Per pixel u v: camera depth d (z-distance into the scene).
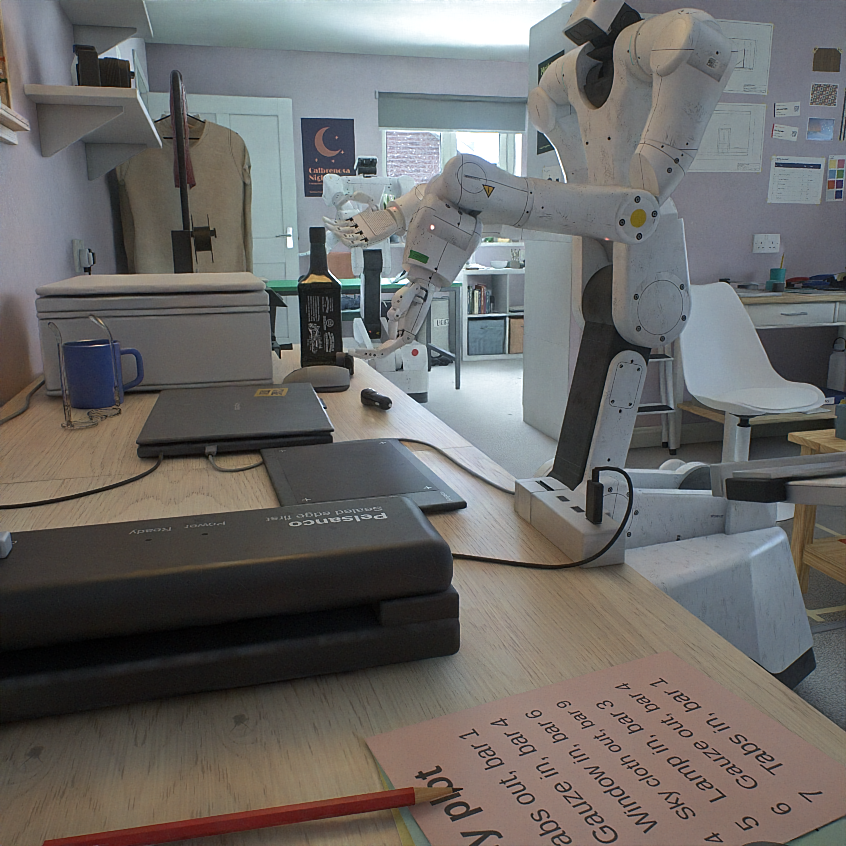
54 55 1.985
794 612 1.653
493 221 1.230
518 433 4.061
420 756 0.377
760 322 3.244
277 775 0.369
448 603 0.456
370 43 5.807
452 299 6.636
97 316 1.250
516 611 0.529
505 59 6.367
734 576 1.513
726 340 3.045
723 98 3.509
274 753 0.385
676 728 0.396
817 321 3.317
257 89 5.982
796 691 1.740
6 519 0.714
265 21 5.199
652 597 0.548
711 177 3.577
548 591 0.558
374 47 5.930
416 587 0.451
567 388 3.749
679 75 1.214
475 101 6.420
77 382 1.169
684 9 1.253
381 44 5.840
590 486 0.603
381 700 0.428
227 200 2.982
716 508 1.641
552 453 3.679
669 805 0.343
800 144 3.660
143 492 0.787
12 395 1.348
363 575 0.441
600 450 1.546
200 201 2.967
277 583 0.429
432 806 0.344
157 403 1.094
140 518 0.713
